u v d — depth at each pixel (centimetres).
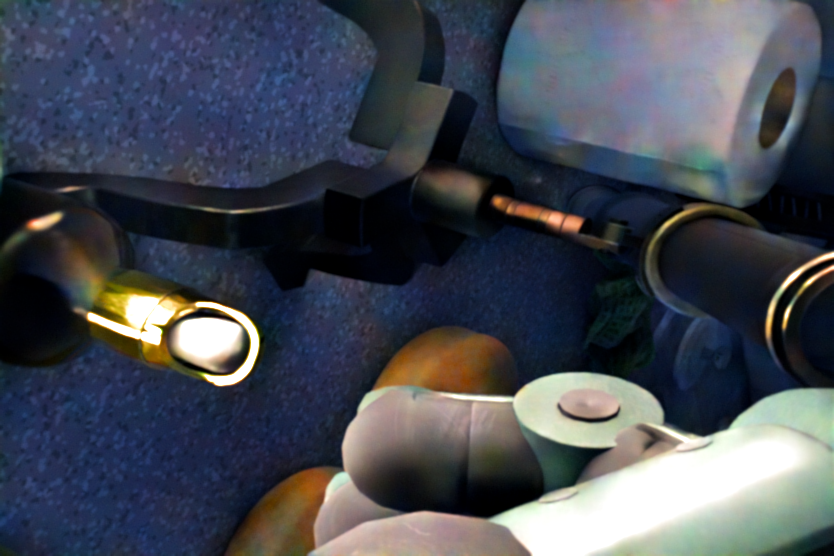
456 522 6.8
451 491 10.8
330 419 58.6
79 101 40.1
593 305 77.4
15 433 42.5
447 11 55.5
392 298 59.6
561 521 6.9
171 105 43.5
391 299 59.6
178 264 46.5
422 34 40.6
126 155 42.5
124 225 38.1
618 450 10.4
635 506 6.9
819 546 6.9
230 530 54.8
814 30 60.3
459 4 56.1
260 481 55.5
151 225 37.7
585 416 10.7
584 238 37.5
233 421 52.4
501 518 7.2
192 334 27.4
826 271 25.3
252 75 46.4
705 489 7.0
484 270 66.3
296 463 57.4
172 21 42.2
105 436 46.2
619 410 10.9
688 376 97.2
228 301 49.6
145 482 49.0
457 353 59.7
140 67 41.7
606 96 58.0
